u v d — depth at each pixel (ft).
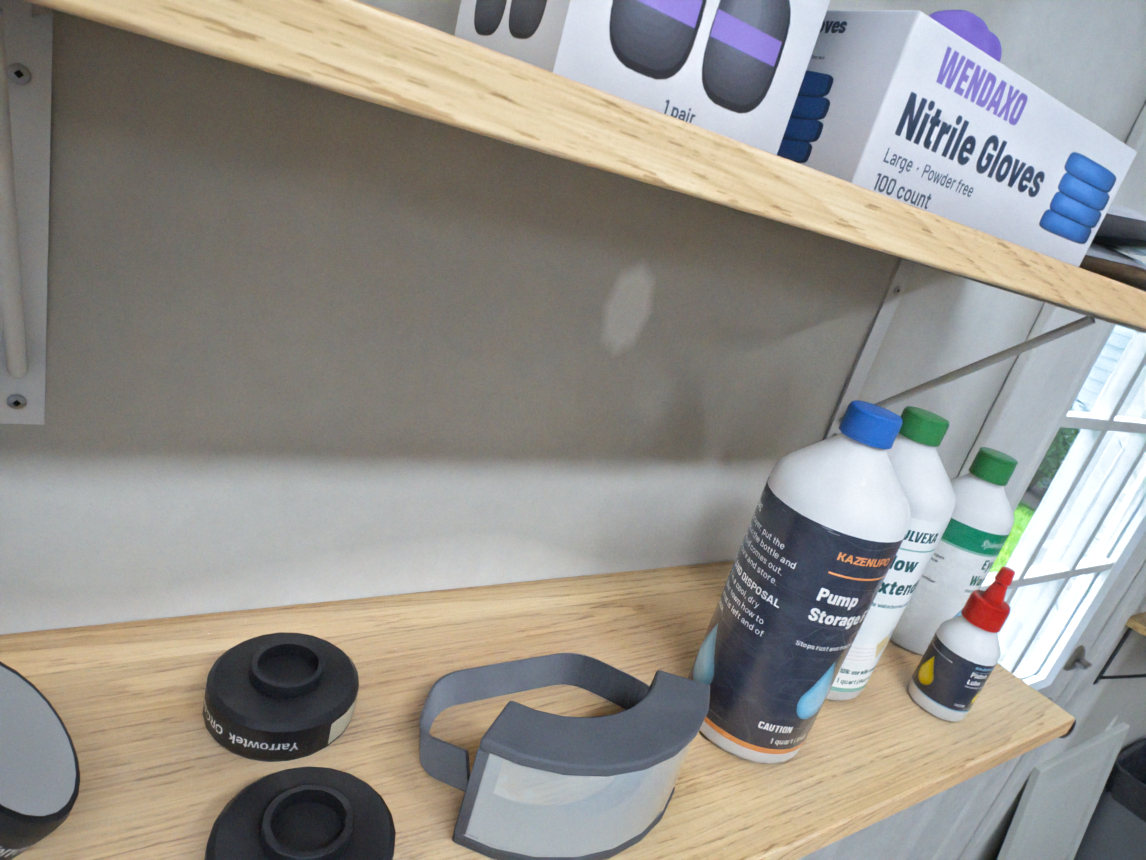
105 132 1.102
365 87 0.540
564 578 2.037
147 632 1.435
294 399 1.432
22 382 1.176
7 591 1.315
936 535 1.696
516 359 1.655
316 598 1.657
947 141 1.140
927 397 2.612
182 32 0.472
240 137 1.194
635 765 1.163
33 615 1.355
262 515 1.504
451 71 0.566
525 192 1.490
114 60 1.071
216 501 1.441
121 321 1.222
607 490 1.989
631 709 1.274
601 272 1.670
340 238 1.344
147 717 1.258
